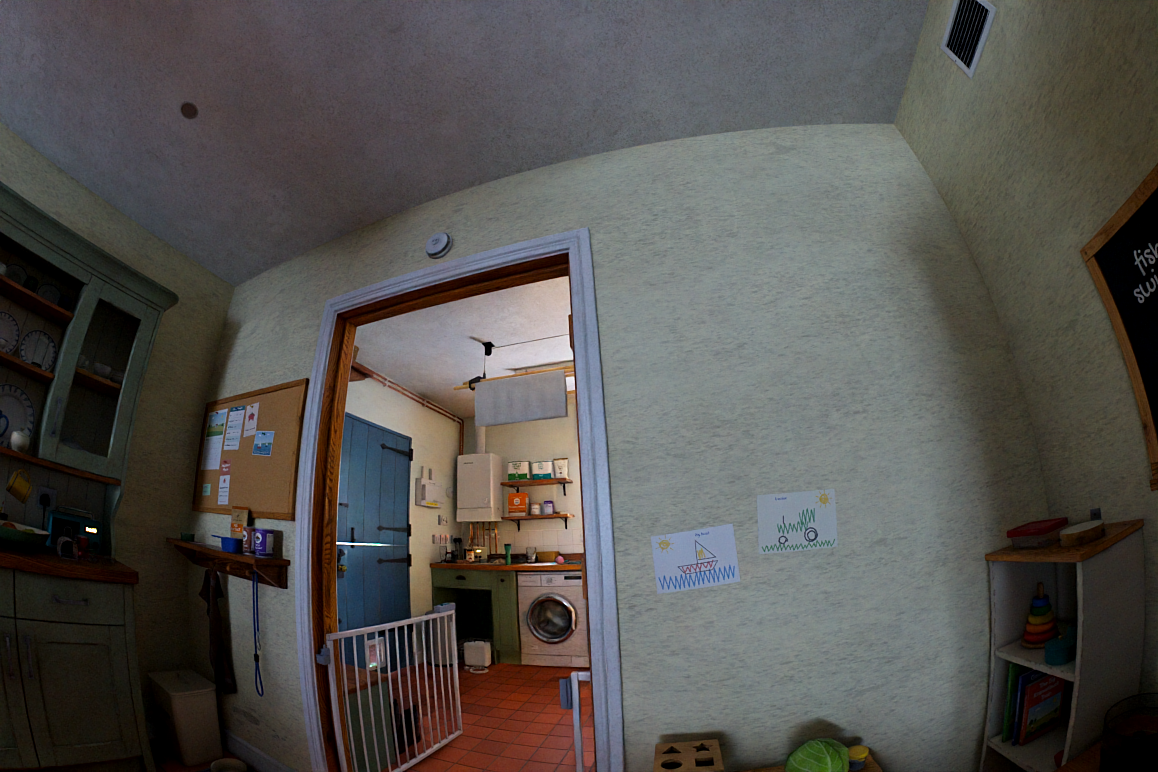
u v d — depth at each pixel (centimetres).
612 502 108.4
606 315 126.1
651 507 105.3
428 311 254.3
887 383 96.9
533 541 408.5
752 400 106.7
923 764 59.1
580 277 131.1
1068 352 61.0
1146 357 34.0
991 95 63.9
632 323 123.0
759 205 124.4
